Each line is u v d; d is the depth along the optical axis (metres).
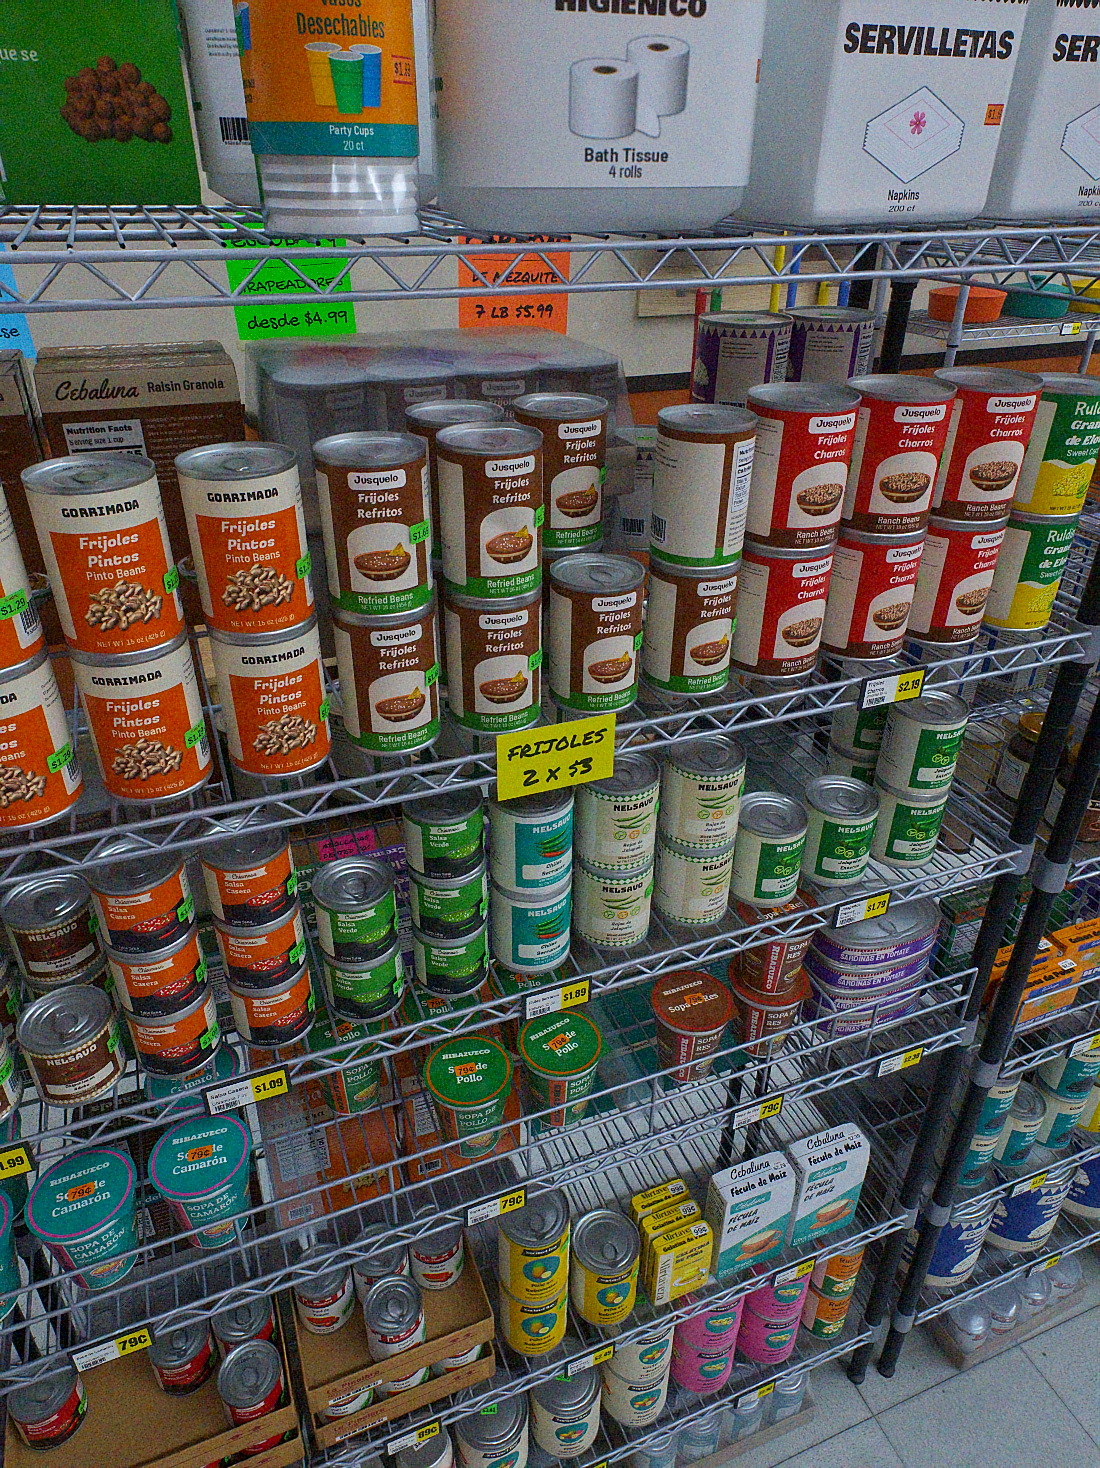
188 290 2.243
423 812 0.797
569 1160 1.819
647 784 0.860
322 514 0.663
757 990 1.122
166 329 2.264
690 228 0.646
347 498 0.639
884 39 0.622
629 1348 1.346
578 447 0.758
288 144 0.536
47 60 0.748
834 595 0.864
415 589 0.682
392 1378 1.138
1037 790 1.053
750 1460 1.560
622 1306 1.262
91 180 0.792
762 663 0.843
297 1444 1.128
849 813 0.984
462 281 2.454
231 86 0.777
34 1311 1.750
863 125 0.644
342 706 0.744
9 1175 0.764
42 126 0.765
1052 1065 1.456
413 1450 1.296
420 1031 1.071
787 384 0.805
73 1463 1.079
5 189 0.775
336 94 0.523
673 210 0.624
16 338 2.165
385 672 0.702
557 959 0.912
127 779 0.671
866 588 0.845
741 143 0.628
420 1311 1.131
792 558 0.793
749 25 0.595
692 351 2.776
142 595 0.614
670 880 0.950
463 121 0.577
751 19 0.595
